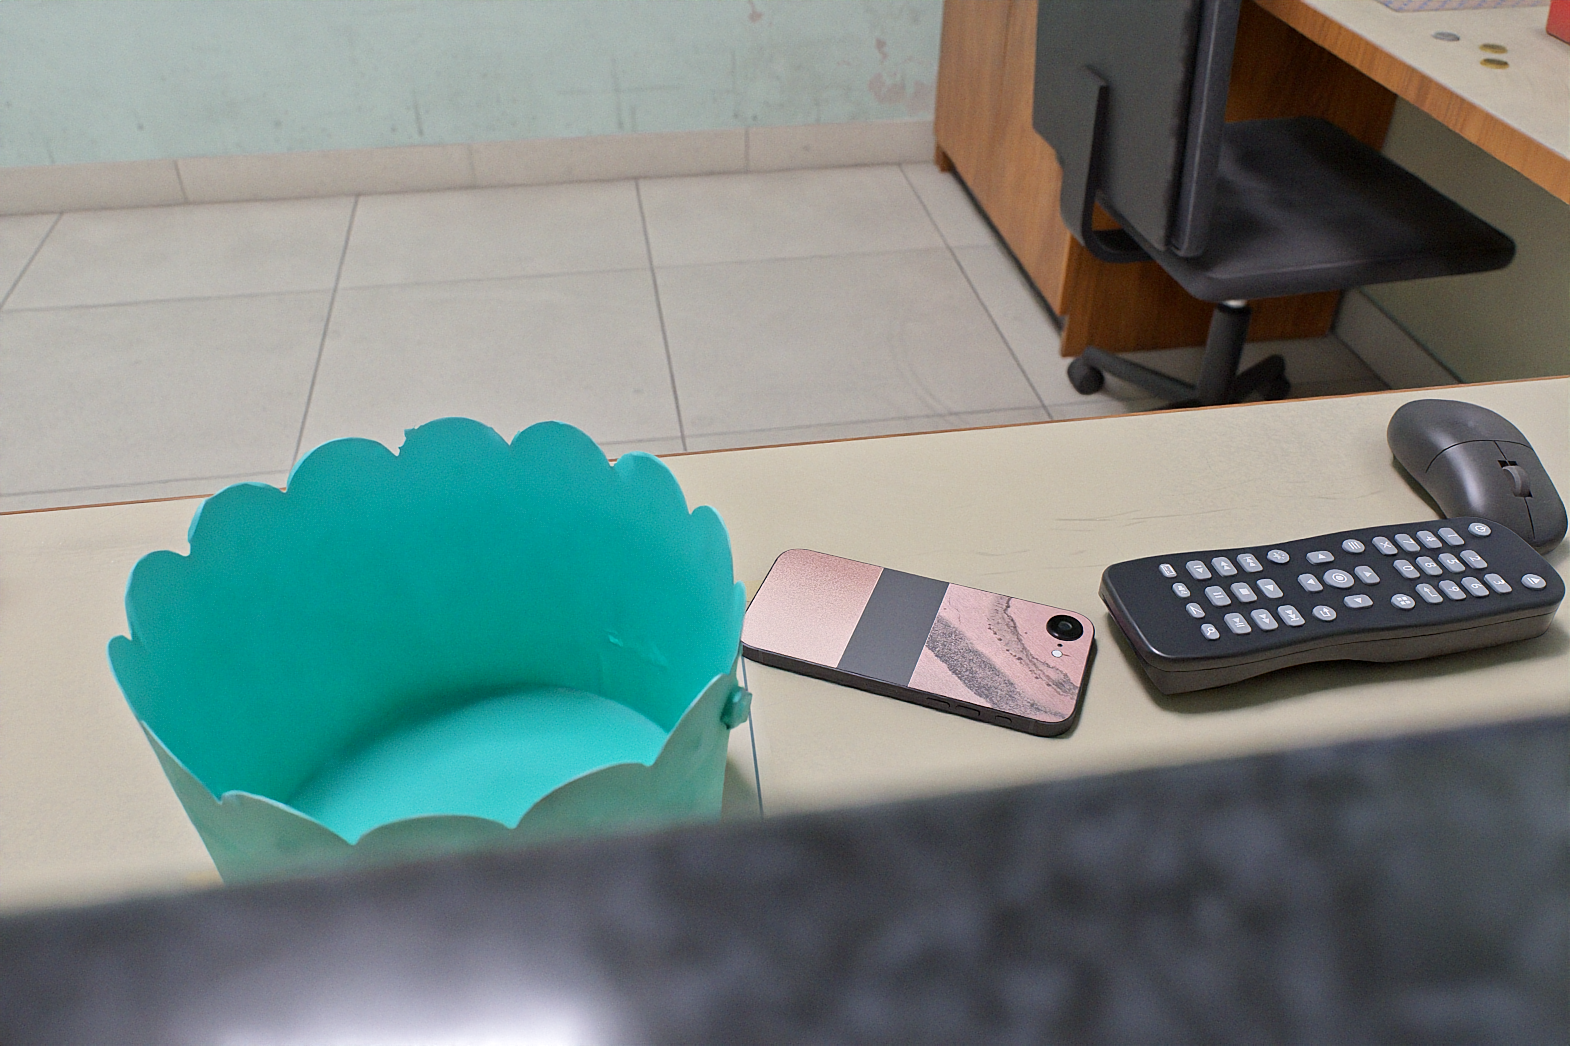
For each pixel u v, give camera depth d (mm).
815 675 540
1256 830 78
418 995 69
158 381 2163
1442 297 1988
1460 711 529
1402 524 583
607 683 523
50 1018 68
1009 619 559
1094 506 638
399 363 2216
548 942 71
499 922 72
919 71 2822
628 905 73
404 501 478
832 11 2712
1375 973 70
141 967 70
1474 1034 67
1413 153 2024
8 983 69
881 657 539
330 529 468
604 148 2799
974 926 72
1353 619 531
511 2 2595
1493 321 1880
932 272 2504
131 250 2552
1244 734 518
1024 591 586
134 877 458
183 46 2544
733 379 2184
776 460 667
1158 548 612
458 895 74
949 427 2072
